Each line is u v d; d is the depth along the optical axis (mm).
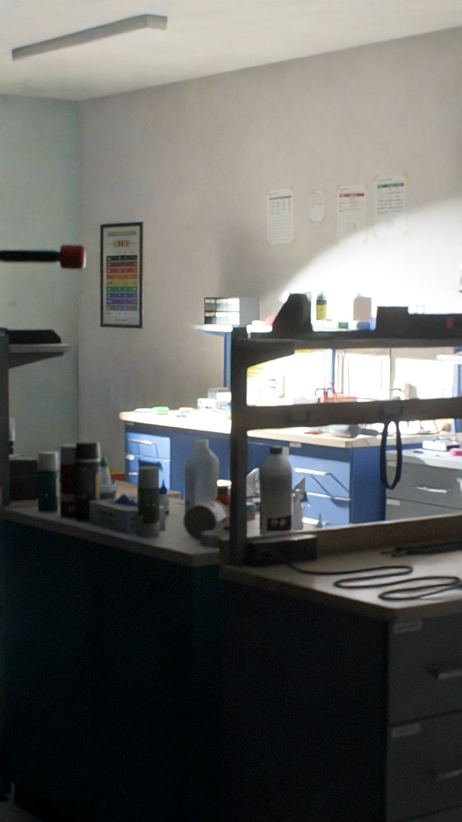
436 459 6216
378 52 7246
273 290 7972
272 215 7952
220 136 8296
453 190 6879
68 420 9597
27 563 4351
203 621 3707
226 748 3554
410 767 3143
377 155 7280
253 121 8053
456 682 3205
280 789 3392
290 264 7848
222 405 7868
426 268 7040
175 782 3777
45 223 9411
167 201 8735
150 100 8835
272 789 3416
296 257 7807
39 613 4305
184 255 8618
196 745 3719
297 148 7765
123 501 4090
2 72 8315
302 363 7798
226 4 6348
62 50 7182
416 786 3157
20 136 9272
